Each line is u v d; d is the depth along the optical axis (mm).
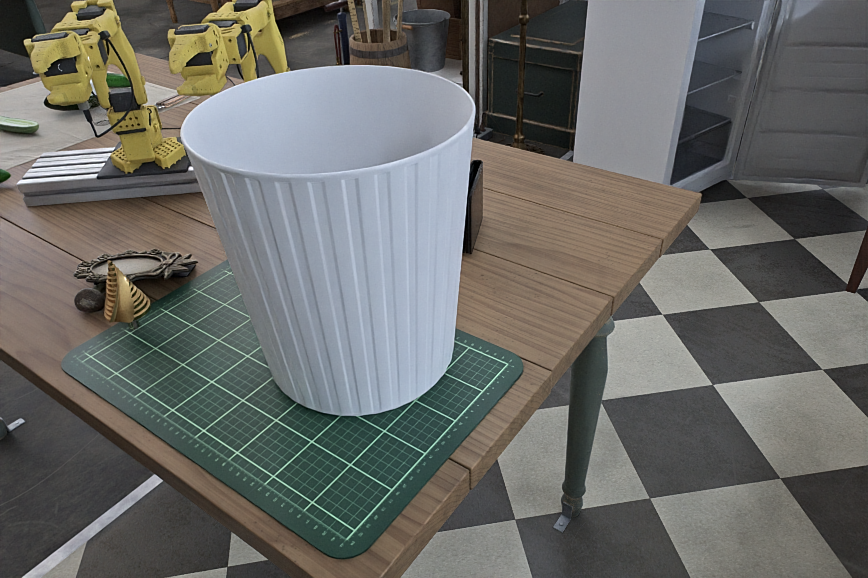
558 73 2824
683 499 1476
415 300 599
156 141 1088
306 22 4917
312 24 4866
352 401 655
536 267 880
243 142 672
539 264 885
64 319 827
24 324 822
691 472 1534
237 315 816
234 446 647
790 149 2495
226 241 578
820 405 1686
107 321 821
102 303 825
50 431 1714
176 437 660
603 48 2369
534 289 840
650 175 2414
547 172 1104
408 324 611
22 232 1006
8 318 833
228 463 631
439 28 3218
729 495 1481
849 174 2507
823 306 2005
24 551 1438
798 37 2278
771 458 1558
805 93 2373
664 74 2211
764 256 2230
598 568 1352
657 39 2183
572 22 3060
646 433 1631
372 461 626
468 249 905
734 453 1573
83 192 1070
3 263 937
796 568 1339
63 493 1555
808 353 1841
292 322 595
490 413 672
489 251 916
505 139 3087
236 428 666
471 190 880
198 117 607
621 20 2266
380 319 590
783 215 2439
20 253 957
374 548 555
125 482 1573
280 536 568
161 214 1036
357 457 630
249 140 677
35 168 1102
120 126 989
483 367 724
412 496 592
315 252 532
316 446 643
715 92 2524
